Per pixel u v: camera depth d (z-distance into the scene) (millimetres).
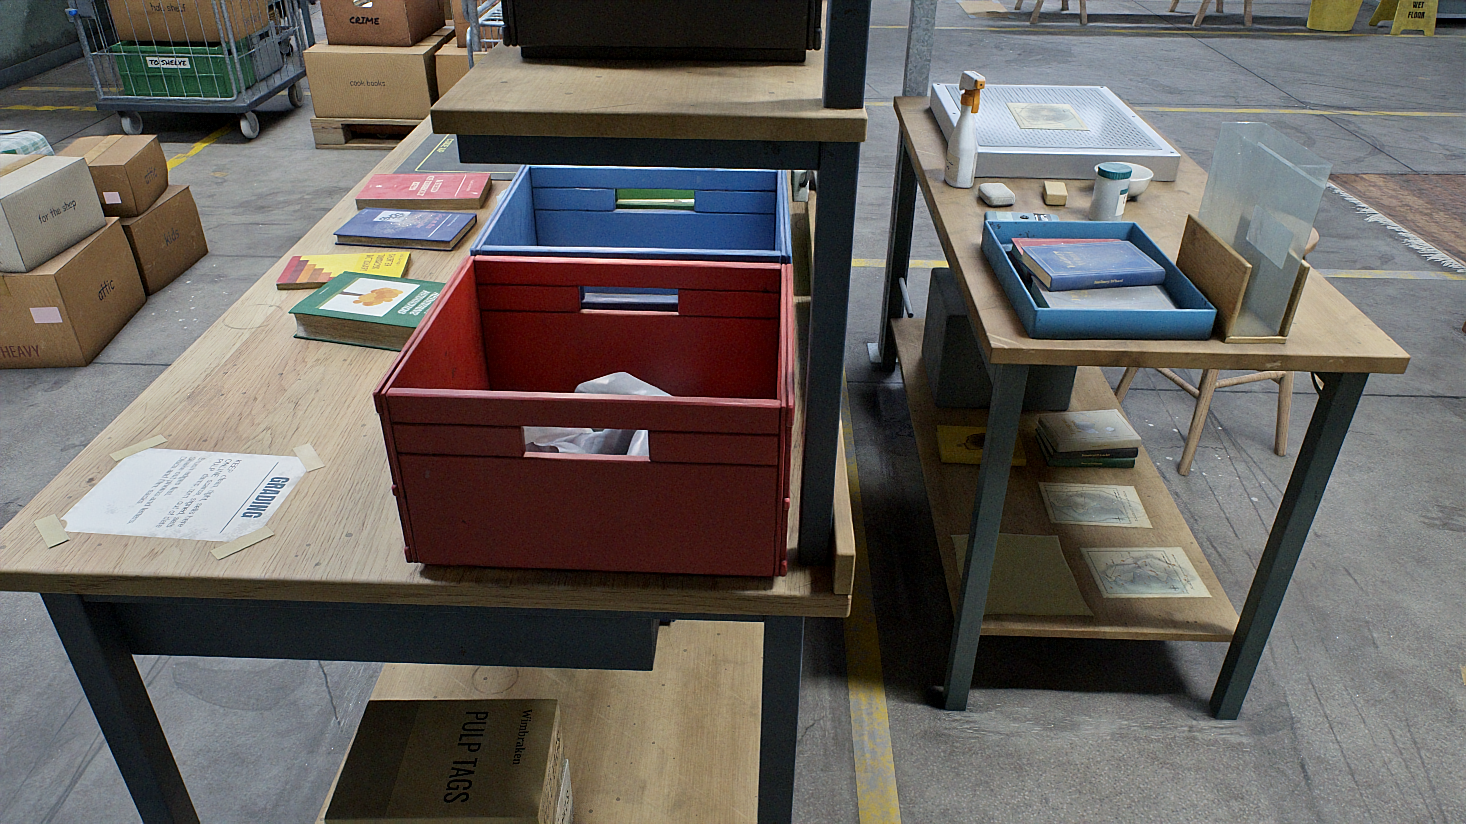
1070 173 2141
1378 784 1815
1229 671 1886
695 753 1625
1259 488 2579
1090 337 1526
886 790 1794
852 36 732
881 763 1844
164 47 4743
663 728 1667
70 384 2965
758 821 1192
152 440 1164
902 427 2808
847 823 1737
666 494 912
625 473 902
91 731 1890
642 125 751
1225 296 1518
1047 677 2026
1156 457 2694
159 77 4819
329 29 4734
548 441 1094
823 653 2076
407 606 1041
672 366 1174
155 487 1088
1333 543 2394
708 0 846
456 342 1066
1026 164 2134
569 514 928
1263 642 1831
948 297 2493
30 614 2152
